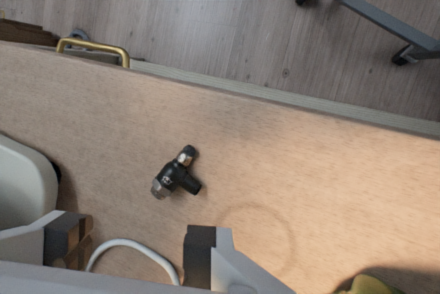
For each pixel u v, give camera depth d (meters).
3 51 0.257
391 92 0.863
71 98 0.232
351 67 0.895
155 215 0.212
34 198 0.217
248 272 0.060
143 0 1.142
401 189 0.154
